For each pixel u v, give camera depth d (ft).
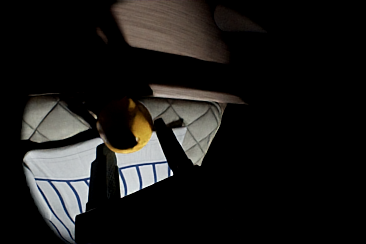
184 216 0.217
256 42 0.560
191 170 0.274
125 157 0.655
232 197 4.877
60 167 0.564
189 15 0.428
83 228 0.245
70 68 0.413
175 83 0.491
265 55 0.616
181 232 0.202
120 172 0.705
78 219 0.261
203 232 0.194
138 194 0.269
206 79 0.604
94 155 0.588
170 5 0.391
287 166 1.892
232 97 0.574
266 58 0.629
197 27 0.461
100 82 0.384
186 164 0.317
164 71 0.527
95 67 0.440
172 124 0.655
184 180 0.263
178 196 0.245
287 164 1.922
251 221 4.022
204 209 0.216
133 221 0.234
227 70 0.608
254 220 3.923
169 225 0.213
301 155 2.009
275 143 2.333
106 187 0.349
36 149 0.474
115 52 0.434
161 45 0.467
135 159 0.684
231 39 0.523
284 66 0.556
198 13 0.430
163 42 0.462
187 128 0.710
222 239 0.180
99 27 0.371
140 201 0.258
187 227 0.205
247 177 4.322
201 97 0.526
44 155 0.501
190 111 0.654
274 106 3.480
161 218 0.226
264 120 2.980
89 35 0.375
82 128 0.525
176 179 0.269
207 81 0.612
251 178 4.176
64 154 0.534
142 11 0.381
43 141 0.493
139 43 0.441
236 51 0.563
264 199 3.692
